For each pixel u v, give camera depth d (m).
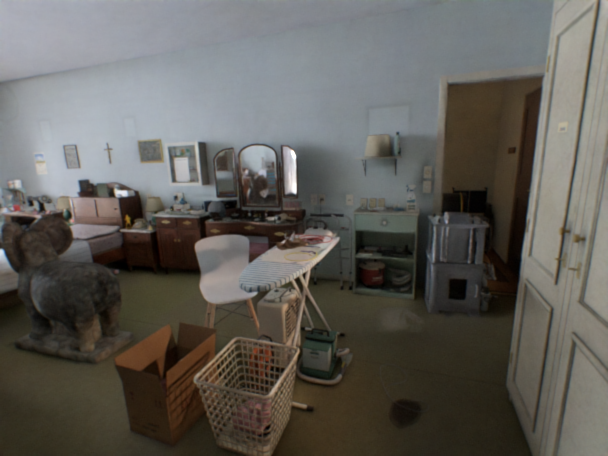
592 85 1.094
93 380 2.198
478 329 2.687
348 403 1.916
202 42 3.717
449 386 2.031
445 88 3.080
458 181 5.352
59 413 1.911
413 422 1.763
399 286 3.425
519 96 4.062
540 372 1.385
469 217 3.063
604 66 1.026
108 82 4.395
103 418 1.862
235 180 3.985
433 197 3.328
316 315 3.022
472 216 3.042
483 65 2.951
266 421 1.676
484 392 1.970
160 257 4.228
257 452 1.550
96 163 4.789
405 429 1.720
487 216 4.853
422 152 3.279
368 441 1.654
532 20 2.766
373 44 3.214
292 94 3.592
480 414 1.803
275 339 2.199
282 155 3.714
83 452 1.643
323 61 3.407
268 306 2.160
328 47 3.360
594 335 1.011
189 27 3.301
